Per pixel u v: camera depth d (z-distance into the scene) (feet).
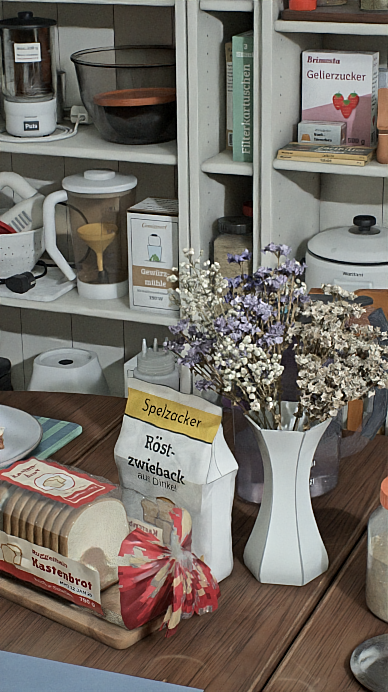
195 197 8.386
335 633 5.161
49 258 9.981
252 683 4.866
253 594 5.440
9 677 4.919
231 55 8.460
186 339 5.339
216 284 5.230
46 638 5.161
